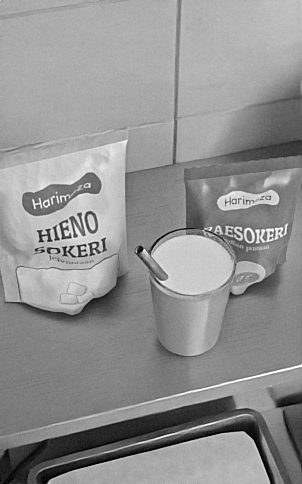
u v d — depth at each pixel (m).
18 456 1.254
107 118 0.866
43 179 0.705
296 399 1.355
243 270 0.797
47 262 0.766
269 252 0.790
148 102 0.865
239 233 0.775
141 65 0.829
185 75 0.852
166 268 0.724
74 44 0.790
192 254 0.734
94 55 0.805
